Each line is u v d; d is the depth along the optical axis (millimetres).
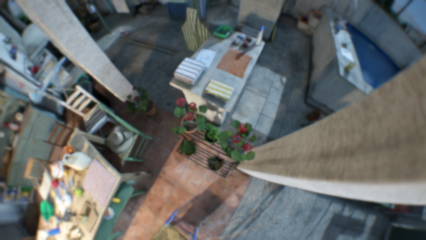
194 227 1356
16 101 839
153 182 1573
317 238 1177
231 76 1240
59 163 833
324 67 1694
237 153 810
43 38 1746
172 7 2657
